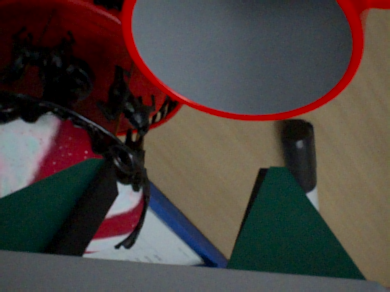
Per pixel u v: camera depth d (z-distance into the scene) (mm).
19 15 310
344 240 509
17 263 77
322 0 295
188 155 462
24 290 73
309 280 71
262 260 105
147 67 263
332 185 461
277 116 271
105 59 323
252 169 462
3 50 330
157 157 470
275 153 445
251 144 442
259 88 281
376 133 414
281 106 272
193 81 279
